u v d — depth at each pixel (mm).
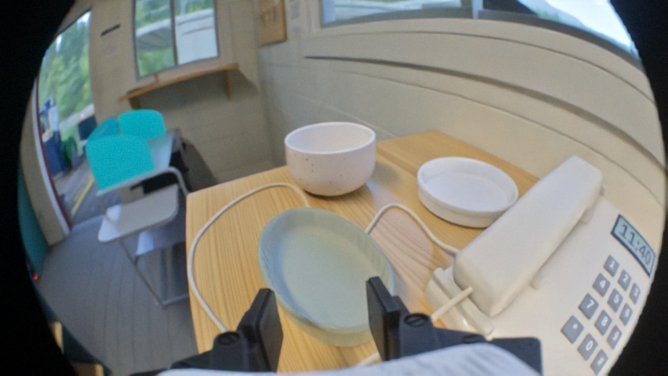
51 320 337
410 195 313
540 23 276
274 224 230
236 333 83
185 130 1858
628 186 181
